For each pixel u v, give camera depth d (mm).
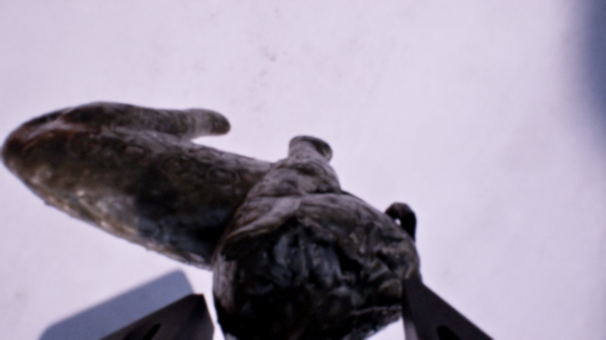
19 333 429
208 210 140
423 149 417
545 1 402
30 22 391
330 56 403
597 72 413
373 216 134
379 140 415
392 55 404
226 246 96
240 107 406
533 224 430
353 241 121
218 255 124
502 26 404
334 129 412
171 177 143
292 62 402
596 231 434
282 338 117
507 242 432
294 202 117
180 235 139
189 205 139
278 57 401
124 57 397
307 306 116
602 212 431
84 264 422
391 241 131
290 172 154
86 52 396
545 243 434
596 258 437
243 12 395
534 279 438
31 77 397
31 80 397
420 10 400
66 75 398
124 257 422
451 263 433
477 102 413
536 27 405
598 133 420
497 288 438
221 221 140
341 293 120
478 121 415
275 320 114
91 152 144
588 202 429
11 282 422
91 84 399
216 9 394
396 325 440
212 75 402
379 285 128
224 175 148
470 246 431
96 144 147
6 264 419
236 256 103
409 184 421
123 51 396
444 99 411
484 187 424
